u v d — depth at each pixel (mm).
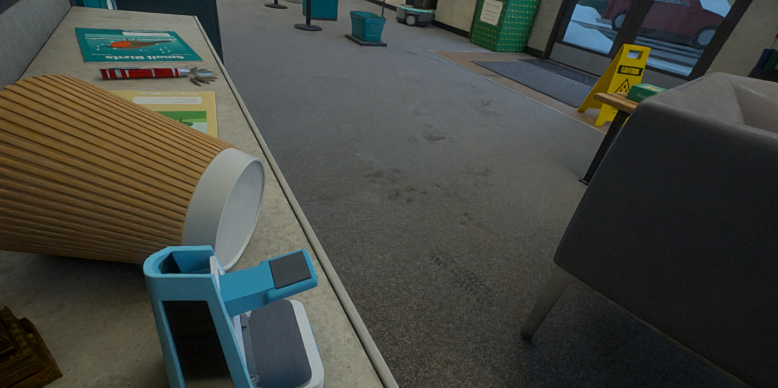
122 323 192
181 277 122
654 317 775
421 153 2023
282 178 328
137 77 481
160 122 201
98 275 215
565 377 987
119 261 205
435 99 2871
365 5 7504
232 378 142
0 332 157
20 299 196
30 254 222
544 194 1825
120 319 194
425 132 2282
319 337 201
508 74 3934
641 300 782
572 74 4413
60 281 208
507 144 2303
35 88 182
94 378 168
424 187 1722
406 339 1018
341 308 219
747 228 624
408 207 1564
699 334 724
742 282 650
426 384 916
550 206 1735
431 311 1112
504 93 3301
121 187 176
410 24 5940
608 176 757
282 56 3322
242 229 235
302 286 149
